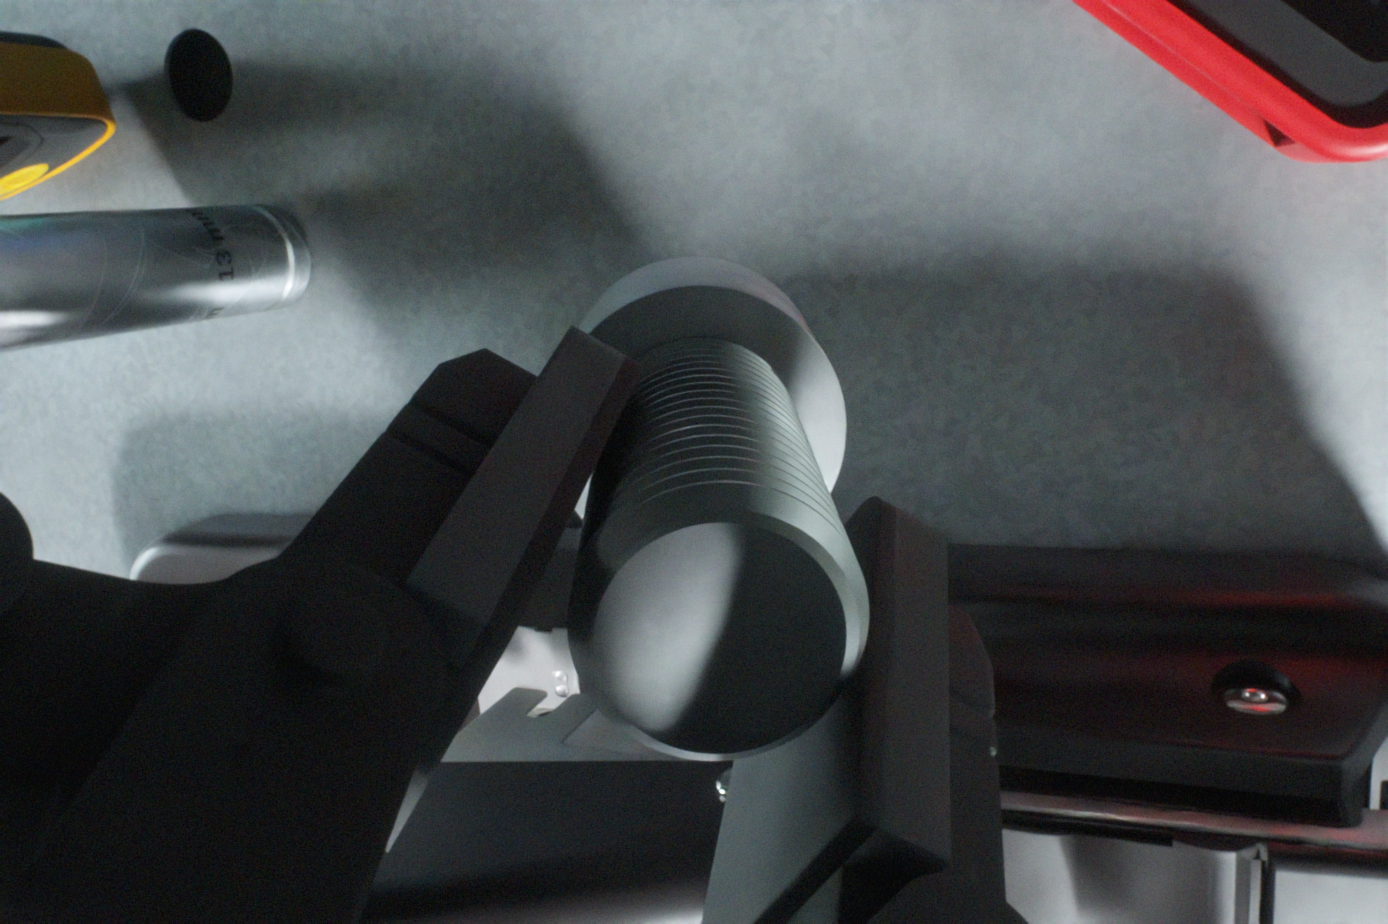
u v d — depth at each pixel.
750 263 0.224
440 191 0.244
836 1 0.207
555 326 0.242
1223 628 0.185
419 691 0.057
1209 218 0.194
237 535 0.264
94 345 0.288
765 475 0.074
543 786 0.178
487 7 0.230
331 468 0.271
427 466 0.077
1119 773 0.169
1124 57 0.193
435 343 0.253
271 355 0.270
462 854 0.161
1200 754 0.164
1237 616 0.184
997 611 0.195
